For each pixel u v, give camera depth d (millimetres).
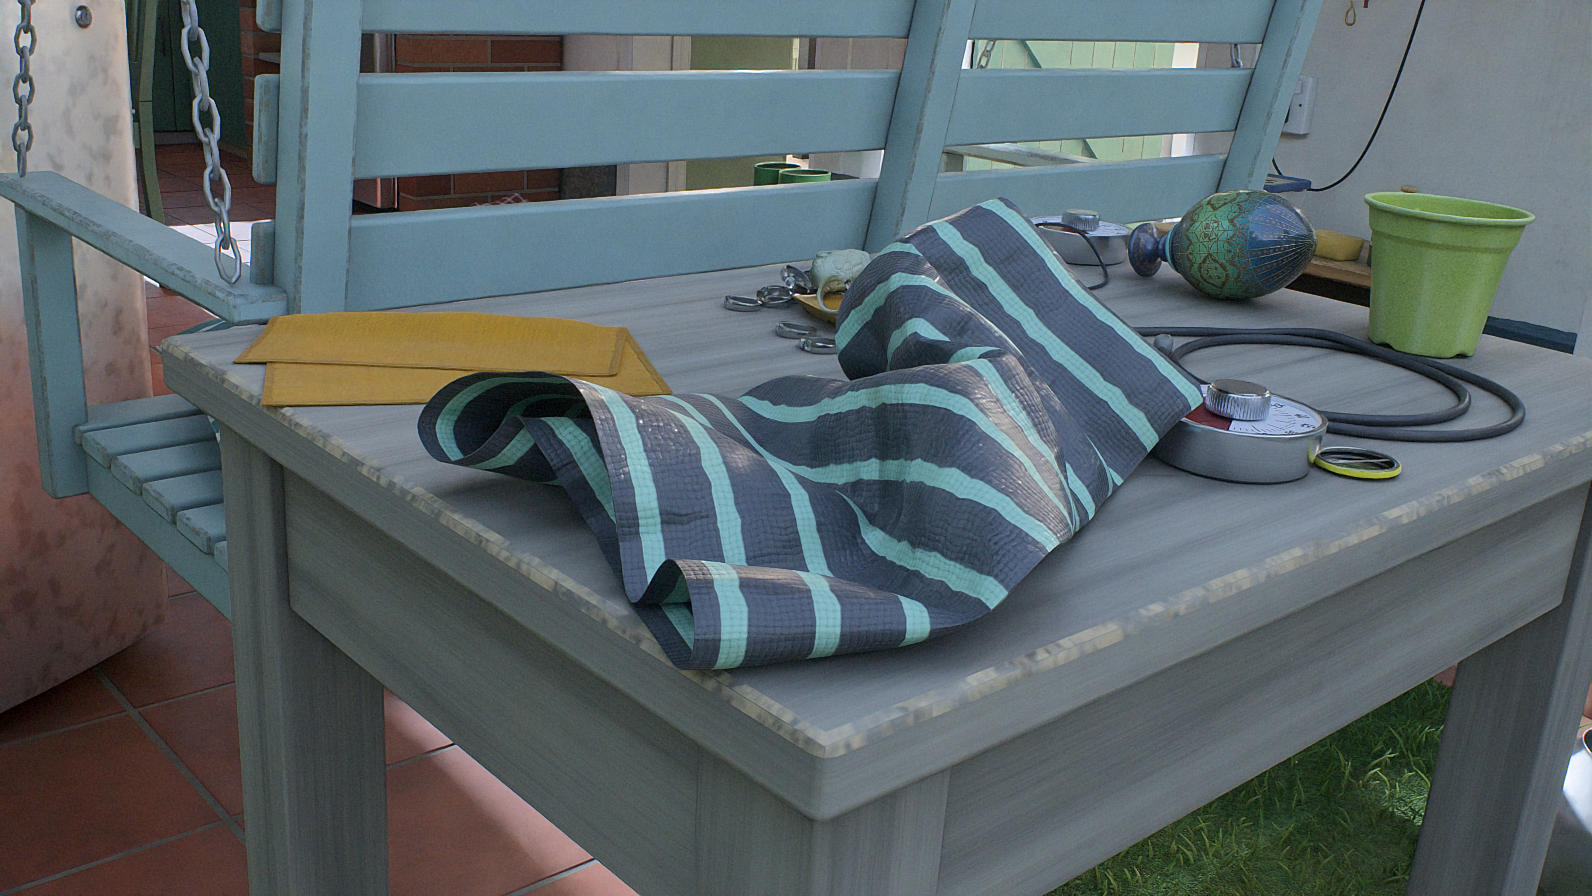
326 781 804
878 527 539
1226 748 632
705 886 501
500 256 1182
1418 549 639
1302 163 3154
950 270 645
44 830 1604
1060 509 497
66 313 1430
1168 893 1587
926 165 1400
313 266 1035
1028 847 548
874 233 1438
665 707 465
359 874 836
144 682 1925
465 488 579
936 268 644
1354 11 2945
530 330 789
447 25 1064
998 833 532
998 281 645
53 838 1591
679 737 513
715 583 439
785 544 516
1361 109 3037
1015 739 523
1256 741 649
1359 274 2725
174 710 1862
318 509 711
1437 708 2081
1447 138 2916
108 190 1775
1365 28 3002
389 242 1112
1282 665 646
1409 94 2958
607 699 544
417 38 4744
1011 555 466
